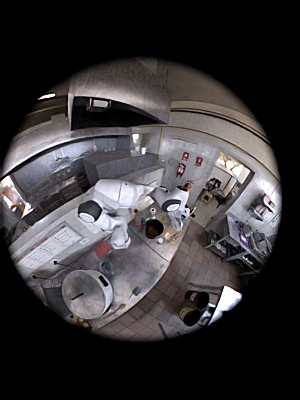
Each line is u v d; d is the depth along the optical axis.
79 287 0.200
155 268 0.555
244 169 1.458
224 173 2.133
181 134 1.158
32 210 0.735
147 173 0.714
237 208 0.850
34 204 0.846
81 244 0.479
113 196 0.258
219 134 0.619
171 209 0.354
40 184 1.134
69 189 1.656
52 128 0.475
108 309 0.167
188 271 0.983
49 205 1.264
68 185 1.578
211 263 0.975
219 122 0.479
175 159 1.600
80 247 0.481
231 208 0.973
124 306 0.246
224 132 0.524
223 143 0.655
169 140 1.425
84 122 0.582
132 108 0.335
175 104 0.765
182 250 1.374
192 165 1.373
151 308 0.480
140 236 0.824
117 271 0.511
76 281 0.226
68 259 0.394
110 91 0.148
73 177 1.937
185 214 0.389
